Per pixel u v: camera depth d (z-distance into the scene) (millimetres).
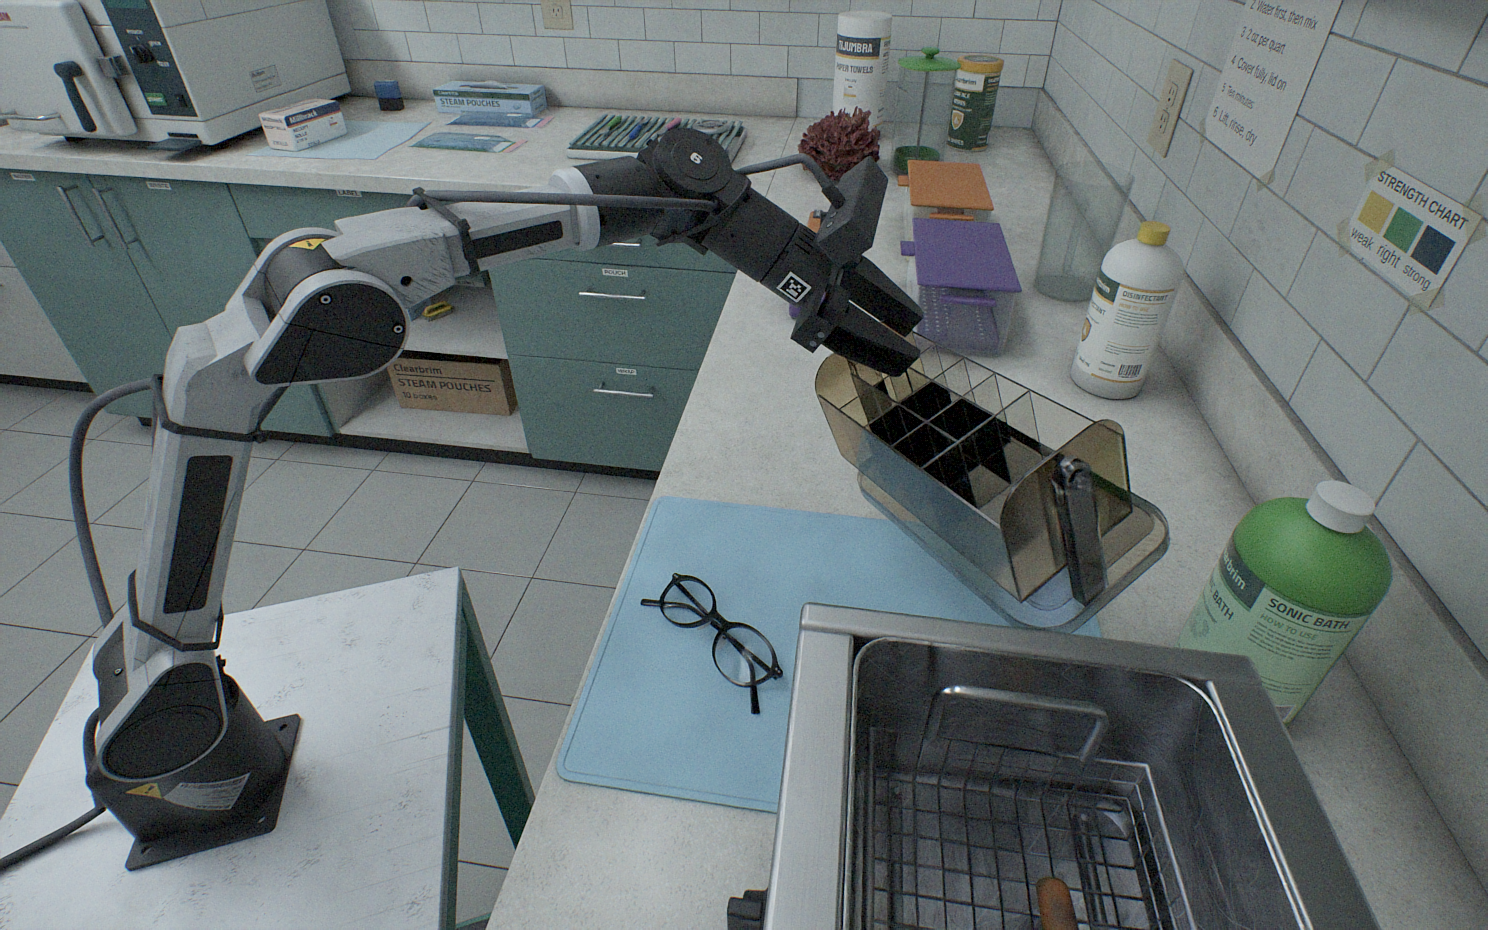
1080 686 322
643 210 511
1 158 1661
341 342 403
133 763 435
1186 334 933
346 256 404
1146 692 318
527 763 1411
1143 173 1149
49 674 1558
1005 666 322
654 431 1886
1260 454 747
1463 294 530
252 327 402
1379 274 617
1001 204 1449
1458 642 499
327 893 483
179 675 430
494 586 1763
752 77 1927
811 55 1887
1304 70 744
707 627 617
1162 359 979
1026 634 327
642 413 1858
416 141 1756
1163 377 943
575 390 1848
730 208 529
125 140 1739
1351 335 644
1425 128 580
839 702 299
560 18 1919
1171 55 1082
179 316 1898
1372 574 447
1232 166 876
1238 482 778
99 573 518
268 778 528
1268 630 481
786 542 698
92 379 2076
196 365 383
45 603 1709
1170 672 313
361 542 1875
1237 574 493
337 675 615
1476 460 507
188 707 443
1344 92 682
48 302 1936
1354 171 659
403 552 1849
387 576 1785
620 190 498
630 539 1893
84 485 2040
